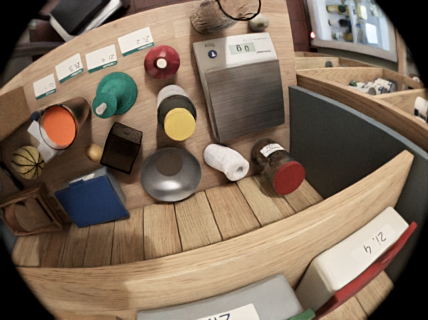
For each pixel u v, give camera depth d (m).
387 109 0.253
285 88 0.523
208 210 0.539
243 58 0.426
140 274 0.142
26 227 0.437
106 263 0.415
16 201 0.402
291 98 0.524
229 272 0.156
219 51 0.415
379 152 0.266
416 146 0.186
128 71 0.412
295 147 0.582
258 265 0.163
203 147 0.549
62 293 0.135
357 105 0.333
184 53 0.425
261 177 0.617
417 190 0.180
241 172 0.543
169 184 0.556
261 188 0.575
